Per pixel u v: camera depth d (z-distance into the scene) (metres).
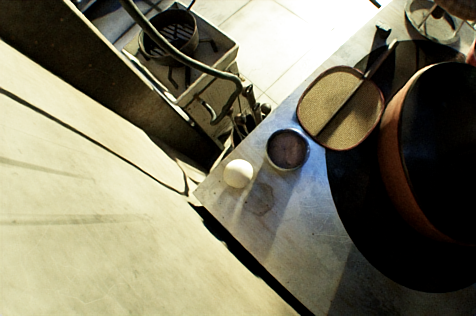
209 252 0.392
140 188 0.370
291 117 0.544
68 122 0.311
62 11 0.332
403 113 0.422
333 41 1.555
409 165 0.406
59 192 0.187
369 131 0.516
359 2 1.591
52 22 0.332
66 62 0.416
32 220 0.135
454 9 0.406
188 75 0.809
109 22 1.780
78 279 0.135
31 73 0.301
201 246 0.386
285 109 0.548
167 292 0.210
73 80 0.461
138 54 0.870
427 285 0.456
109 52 0.487
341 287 0.478
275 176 0.527
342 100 0.534
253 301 0.357
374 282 0.472
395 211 0.492
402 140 0.415
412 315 0.448
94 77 0.503
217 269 0.358
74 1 1.508
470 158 0.385
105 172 0.304
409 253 0.473
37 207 0.149
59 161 0.222
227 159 0.543
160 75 0.844
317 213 0.507
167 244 0.294
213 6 1.690
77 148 0.281
